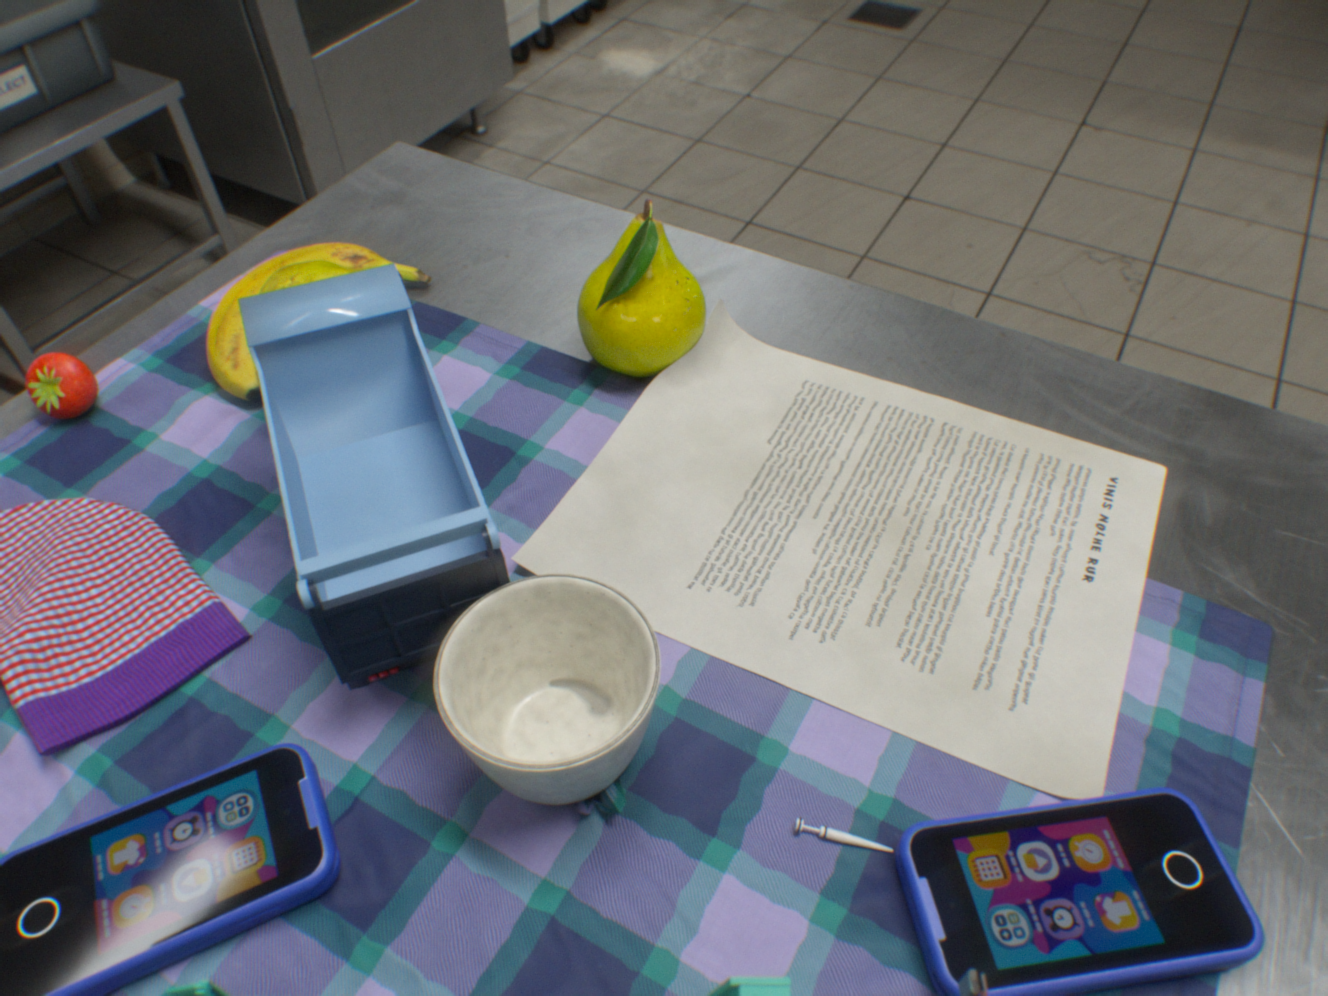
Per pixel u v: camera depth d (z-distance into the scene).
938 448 0.508
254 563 0.458
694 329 0.521
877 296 0.600
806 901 0.351
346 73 1.974
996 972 0.320
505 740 0.382
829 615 0.435
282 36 1.804
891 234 2.242
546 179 2.419
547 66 2.855
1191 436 0.514
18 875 0.343
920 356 0.560
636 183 2.403
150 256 2.198
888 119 2.621
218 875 0.343
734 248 0.636
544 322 0.584
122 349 0.569
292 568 0.456
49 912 0.335
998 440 0.512
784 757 0.389
